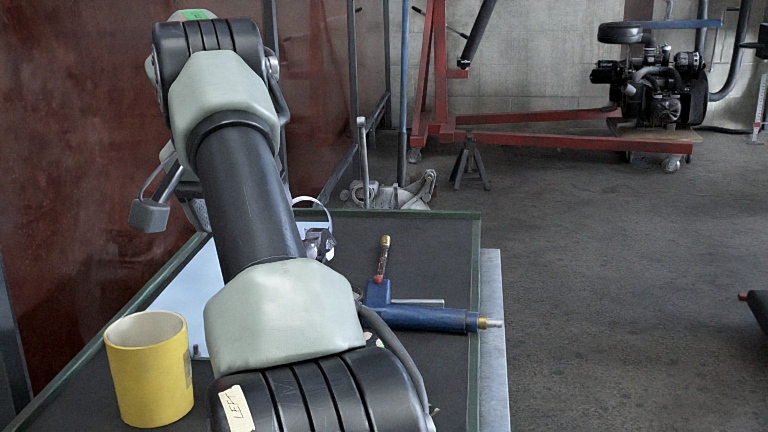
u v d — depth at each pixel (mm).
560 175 4050
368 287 960
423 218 1273
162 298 1001
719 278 2787
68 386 812
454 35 4924
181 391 741
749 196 3641
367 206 1921
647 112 4118
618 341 2376
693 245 3089
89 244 3292
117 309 2688
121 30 2205
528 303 2641
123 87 2267
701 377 2170
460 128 5127
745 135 4734
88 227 3495
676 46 4777
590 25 4797
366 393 270
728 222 3323
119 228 3471
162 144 2618
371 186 2262
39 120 5509
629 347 2339
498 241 3190
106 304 2728
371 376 277
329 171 3653
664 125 4297
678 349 2320
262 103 404
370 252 1140
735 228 3253
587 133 4897
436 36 4324
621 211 3494
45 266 3075
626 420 1987
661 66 4282
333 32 4608
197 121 391
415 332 902
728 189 3749
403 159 3168
